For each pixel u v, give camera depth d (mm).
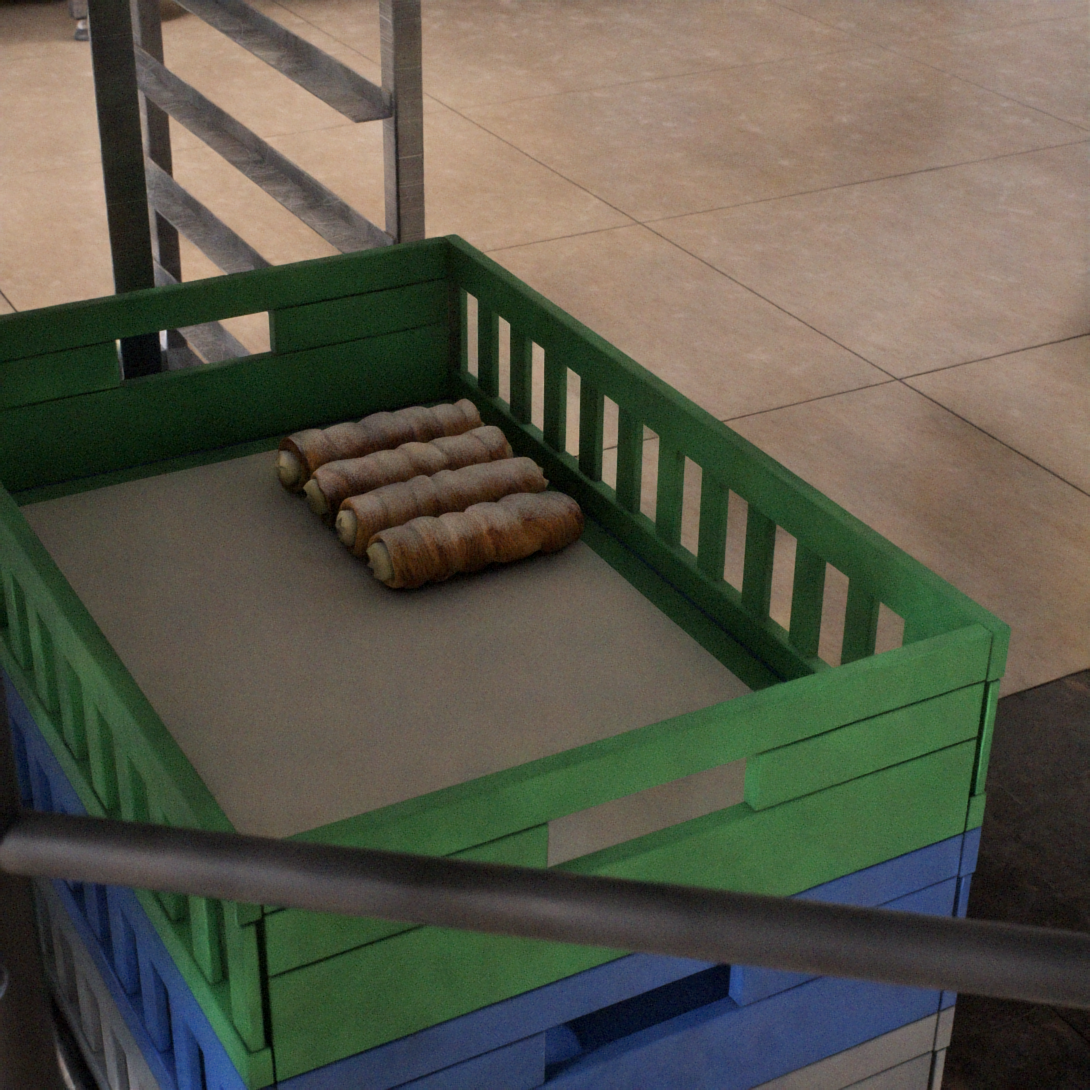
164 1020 1016
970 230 2988
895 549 1042
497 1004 917
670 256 2878
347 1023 875
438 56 3748
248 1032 851
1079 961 505
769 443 2360
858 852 996
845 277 2818
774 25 3972
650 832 1027
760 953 516
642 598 1230
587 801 887
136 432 1364
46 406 1324
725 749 915
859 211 3052
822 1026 1045
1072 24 4011
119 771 954
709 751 911
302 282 1376
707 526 1197
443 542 1215
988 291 2780
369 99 1529
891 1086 1100
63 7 4012
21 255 2845
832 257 2884
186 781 857
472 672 1155
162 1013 1013
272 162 1743
